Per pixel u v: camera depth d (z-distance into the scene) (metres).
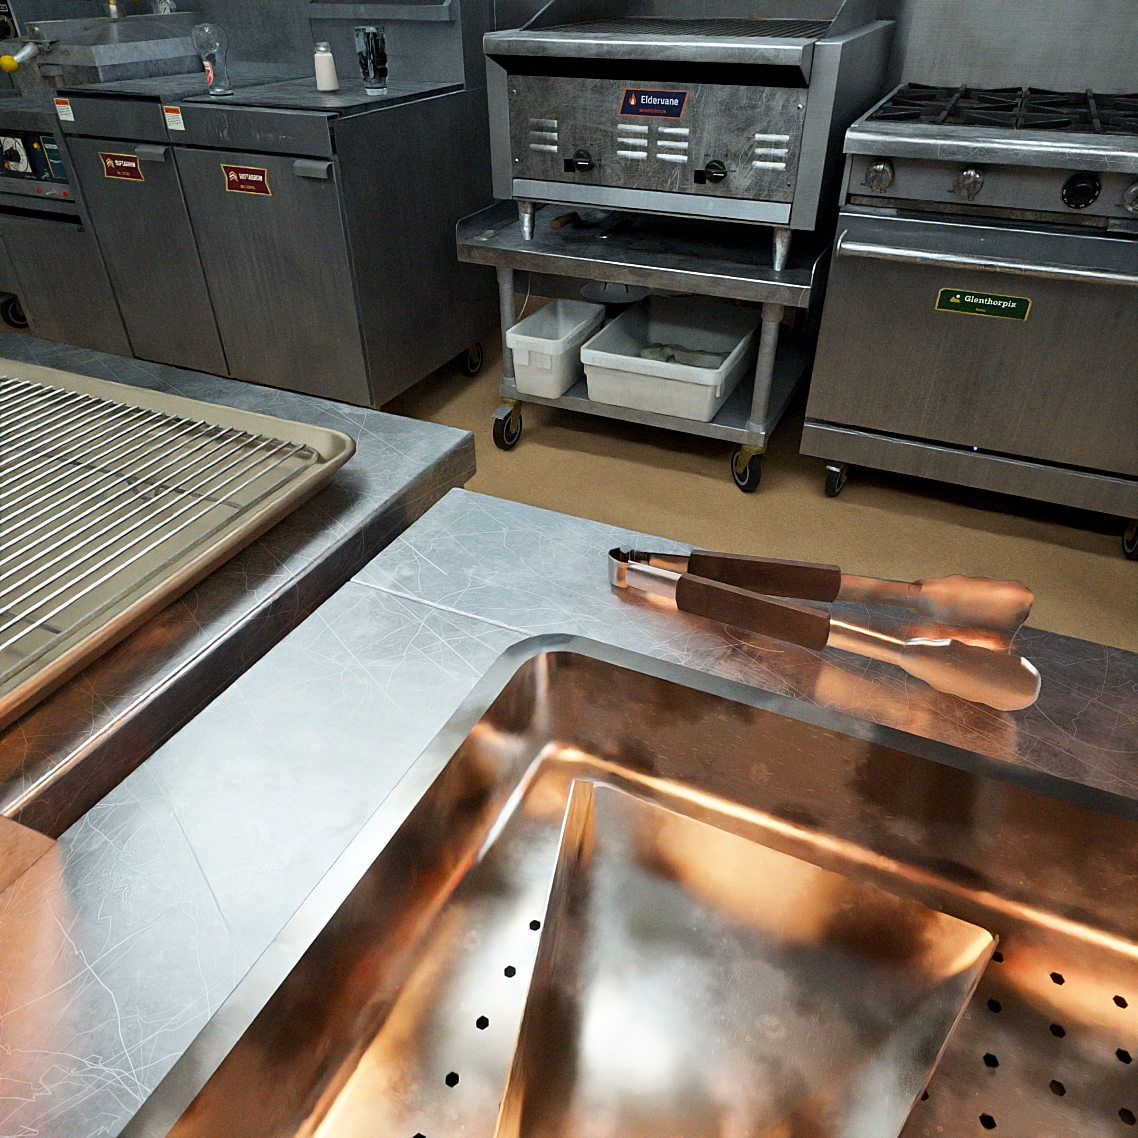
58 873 0.342
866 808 0.410
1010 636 0.457
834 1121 0.319
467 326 2.745
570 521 0.553
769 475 2.407
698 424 2.247
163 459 0.601
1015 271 1.715
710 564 0.478
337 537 0.522
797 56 1.628
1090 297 1.746
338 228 2.109
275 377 2.480
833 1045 0.341
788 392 2.386
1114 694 0.421
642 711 0.443
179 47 2.620
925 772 0.388
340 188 2.062
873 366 2.006
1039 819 0.374
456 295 2.641
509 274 2.262
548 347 2.250
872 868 0.411
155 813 0.366
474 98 2.476
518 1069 0.298
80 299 2.657
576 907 0.392
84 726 0.394
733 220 1.944
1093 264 1.713
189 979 0.306
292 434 0.594
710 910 0.390
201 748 0.396
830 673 0.434
